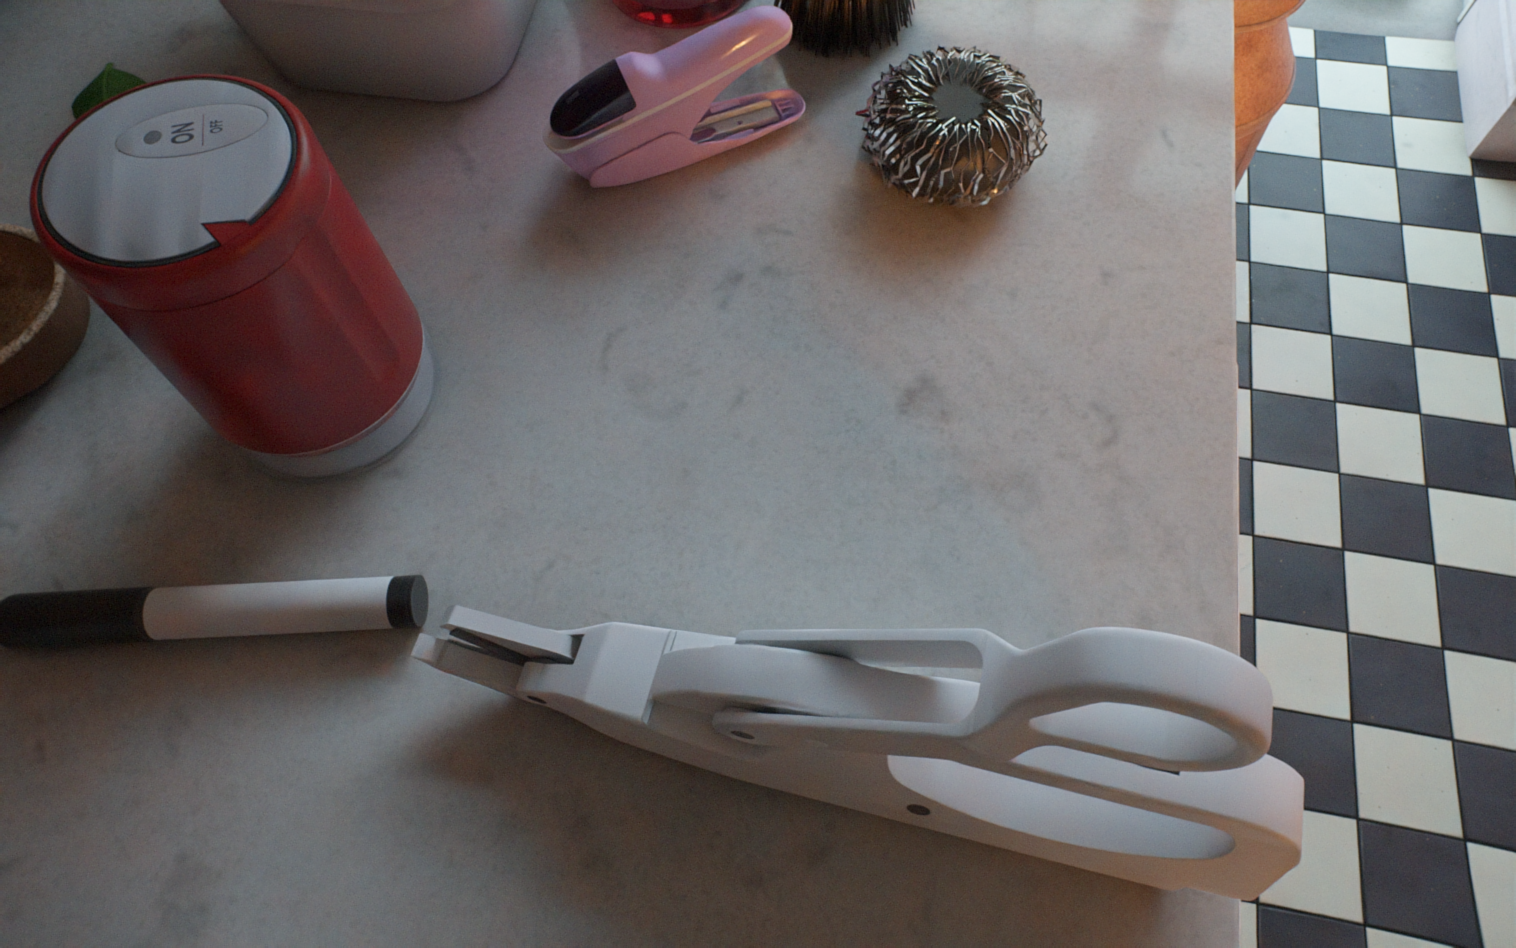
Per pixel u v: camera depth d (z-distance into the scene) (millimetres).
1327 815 1180
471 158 455
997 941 309
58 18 500
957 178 417
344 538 374
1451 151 1621
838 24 487
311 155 301
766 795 329
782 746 286
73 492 385
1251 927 1130
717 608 358
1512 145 1582
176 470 388
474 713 344
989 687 239
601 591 362
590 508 376
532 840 325
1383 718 1228
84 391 405
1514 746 1211
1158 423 387
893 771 288
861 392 396
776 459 384
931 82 425
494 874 321
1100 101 461
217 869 323
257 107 307
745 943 310
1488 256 1528
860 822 325
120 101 309
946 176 416
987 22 485
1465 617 1281
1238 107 1273
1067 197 437
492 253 431
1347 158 1620
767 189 443
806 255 426
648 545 369
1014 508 372
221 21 498
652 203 441
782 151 452
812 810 327
